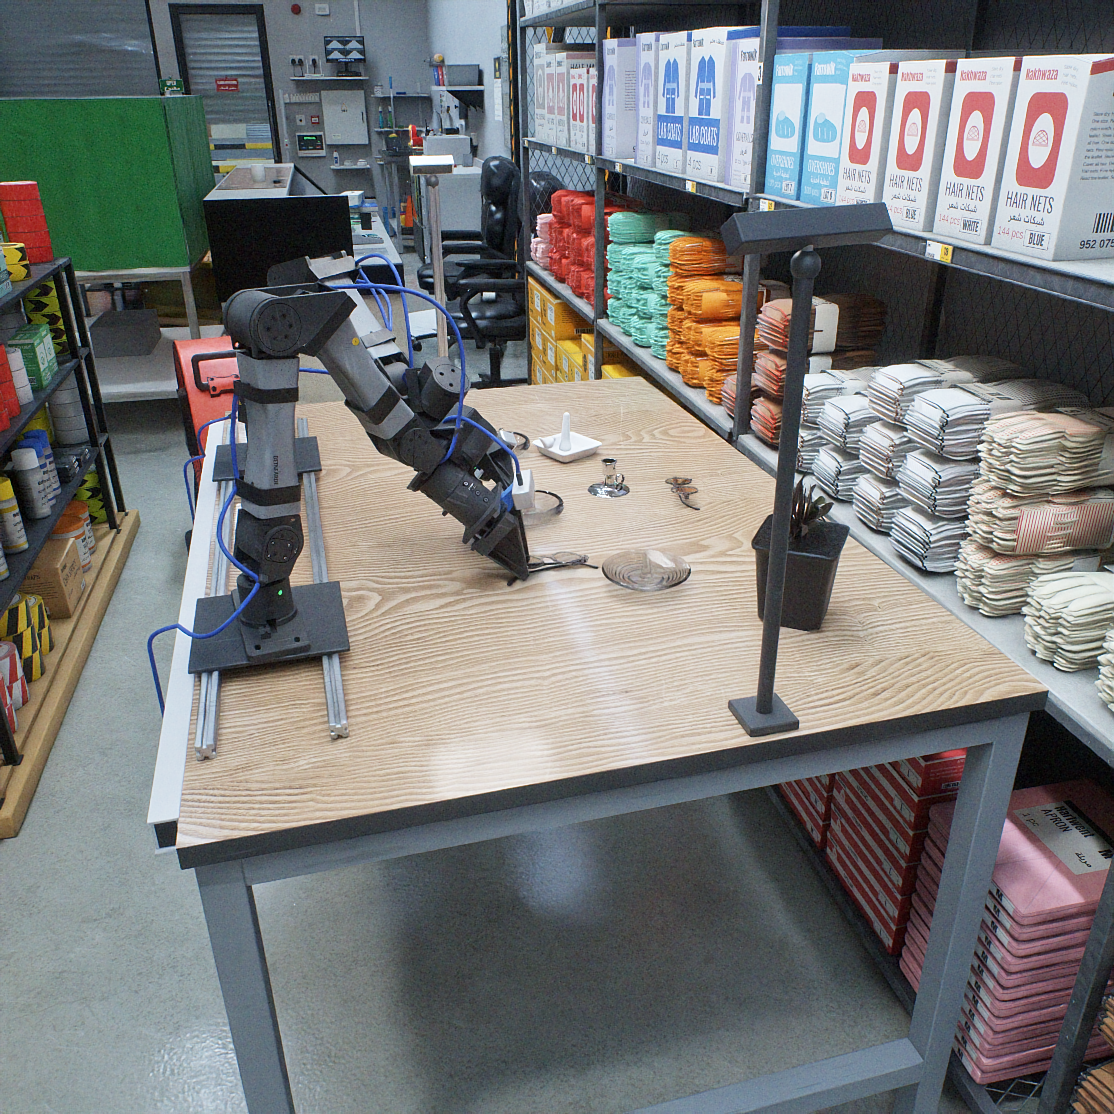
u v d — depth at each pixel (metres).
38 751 2.392
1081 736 1.178
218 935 1.000
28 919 1.984
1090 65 1.087
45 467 2.887
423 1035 1.733
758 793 2.314
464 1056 1.695
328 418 2.136
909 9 2.147
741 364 2.064
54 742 2.522
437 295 2.161
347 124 10.918
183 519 3.818
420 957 1.888
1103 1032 1.204
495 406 2.204
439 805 0.993
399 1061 1.687
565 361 3.746
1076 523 1.337
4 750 2.322
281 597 1.235
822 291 2.662
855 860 1.819
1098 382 1.723
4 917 1.990
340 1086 1.646
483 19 7.295
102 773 2.405
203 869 0.962
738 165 2.016
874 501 1.632
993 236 1.265
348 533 1.585
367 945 1.916
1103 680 1.191
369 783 1.016
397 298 4.670
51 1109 1.614
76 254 4.318
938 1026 1.402
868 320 1.946
